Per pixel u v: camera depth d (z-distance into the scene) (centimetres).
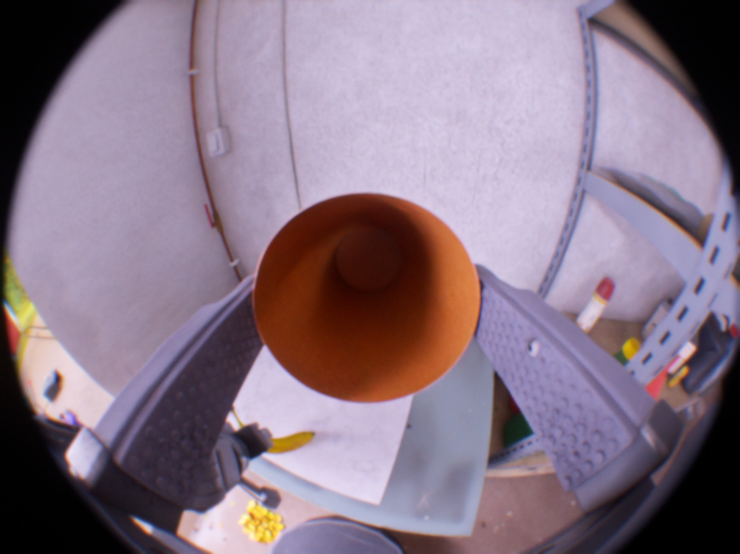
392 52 30.2
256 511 57.0
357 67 34.0
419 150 42.7
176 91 35.8
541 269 48.4
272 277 8.6
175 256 58.2
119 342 35.0
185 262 63.0
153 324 49.9
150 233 46.4
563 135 28.7
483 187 42.9
